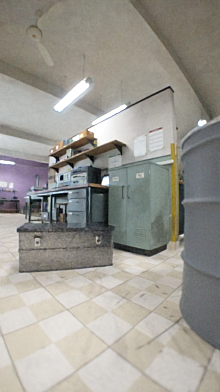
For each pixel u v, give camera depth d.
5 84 3.308
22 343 0.513
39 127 5.542
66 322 0.653
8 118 4.818
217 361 0.423
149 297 0.865
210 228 0.561
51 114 4.719
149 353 0.490
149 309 0.753
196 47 2.355
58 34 2.234
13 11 1.790
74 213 2.134
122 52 2.599
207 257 0.565
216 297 0.513
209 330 0.517
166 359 0.459
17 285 0.954
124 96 3.879
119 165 2.537
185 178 0.754
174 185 1.876
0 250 1.682
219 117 0.520
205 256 0.574
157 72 3.032
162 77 3.161
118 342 0.546
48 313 0.707
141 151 2.239
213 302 0.521
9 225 3.745
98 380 0.393
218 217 0.534
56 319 0.669
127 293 0.915
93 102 4.154
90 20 2.021
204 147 0.588
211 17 1.806
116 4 1.594
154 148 2.087
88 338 0.565
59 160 3.776
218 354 0.450
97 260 1.340
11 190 8.688
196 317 0.582
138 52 2.583
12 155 7.882
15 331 0.570
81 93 2.823
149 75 3.132
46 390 0.351
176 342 0.531
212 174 0.560
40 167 10.052
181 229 2.169
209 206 0.566
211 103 3.883
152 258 1.565
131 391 0.357
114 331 0.606
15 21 1.944
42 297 0.843
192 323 0.600
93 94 3.821
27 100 3.972
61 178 3.299
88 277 1.132
